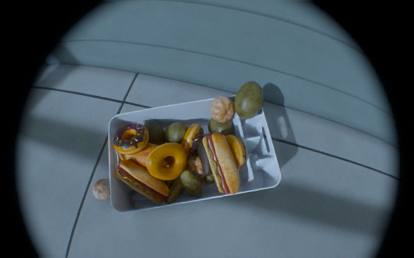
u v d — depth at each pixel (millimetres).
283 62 429
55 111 612
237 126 443
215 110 412
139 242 501
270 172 448
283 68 448
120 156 446
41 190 536
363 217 511
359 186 536
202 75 571
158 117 483
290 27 332
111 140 429
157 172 384
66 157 565
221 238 504
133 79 641
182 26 404
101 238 502
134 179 414
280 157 562
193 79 603
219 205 526
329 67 392
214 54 471
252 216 518
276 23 334
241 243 500
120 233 506
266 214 519
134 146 390
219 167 382
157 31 435
